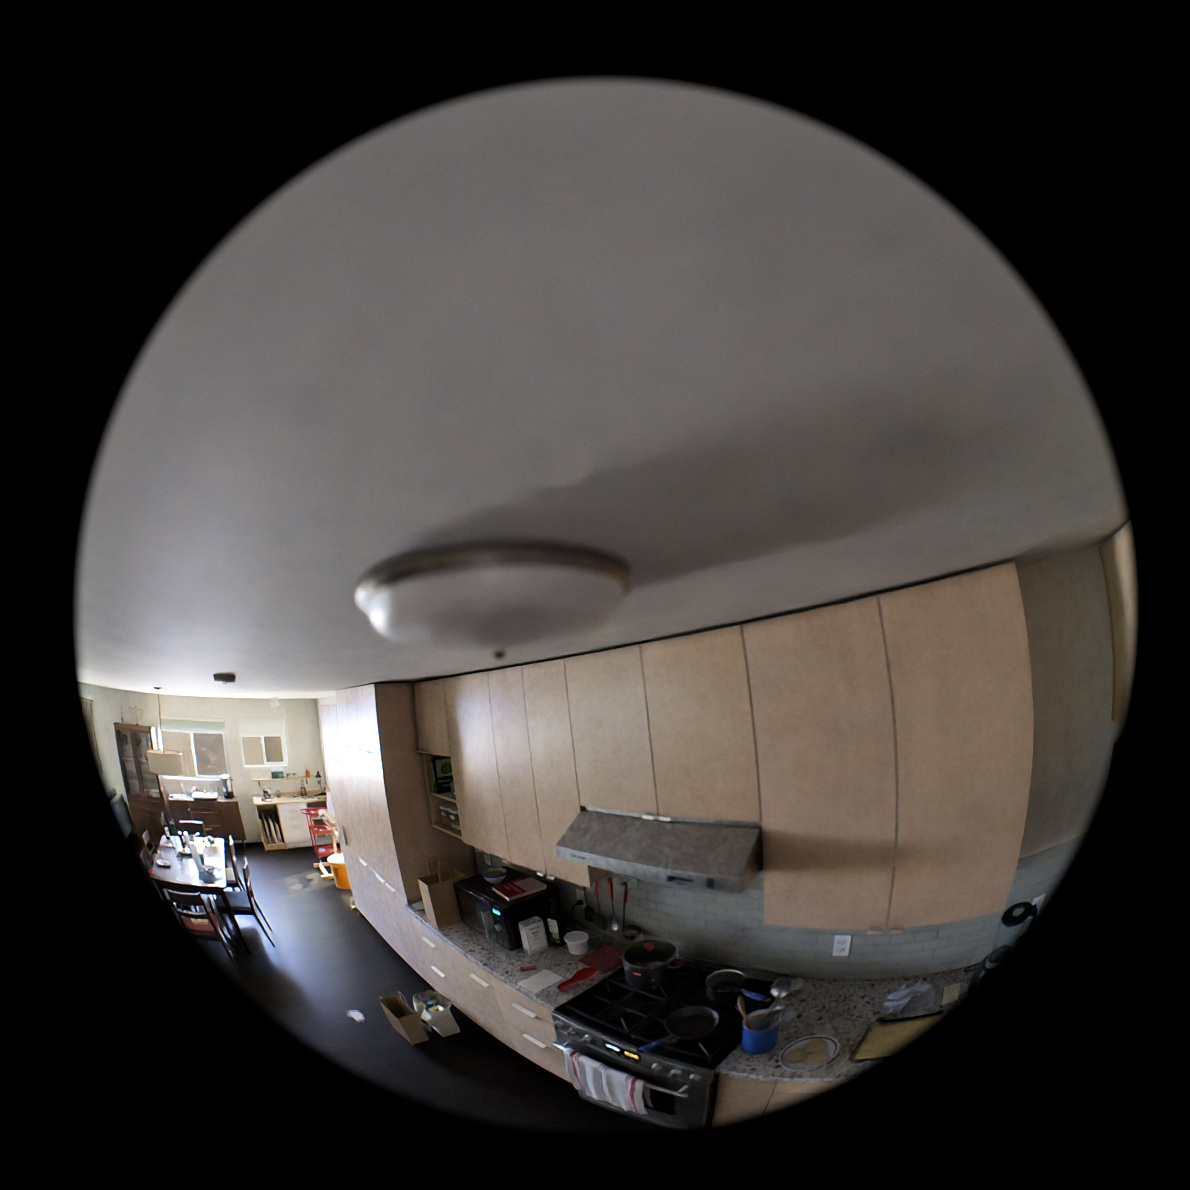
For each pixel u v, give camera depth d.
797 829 1.079
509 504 0.344
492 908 1.824
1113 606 0.583
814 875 1.017
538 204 0.100
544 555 0.438
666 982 1.339
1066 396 0.149
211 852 2.450
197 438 0.159
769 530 0.474
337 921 2.999
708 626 1.340
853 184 0.076
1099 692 0.635
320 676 1.845
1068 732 0.725
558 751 1.746
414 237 0.102
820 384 0.212
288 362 0.141
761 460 0.307
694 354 0.190
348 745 2.947
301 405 0.174
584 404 0.226
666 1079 0.824
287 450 0.207
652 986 1.324
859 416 0.243
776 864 1.102
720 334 0.175
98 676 1.421
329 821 4.632
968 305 0.120
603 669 1.613
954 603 0.856
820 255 0.120
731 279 0.140
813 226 0.105
